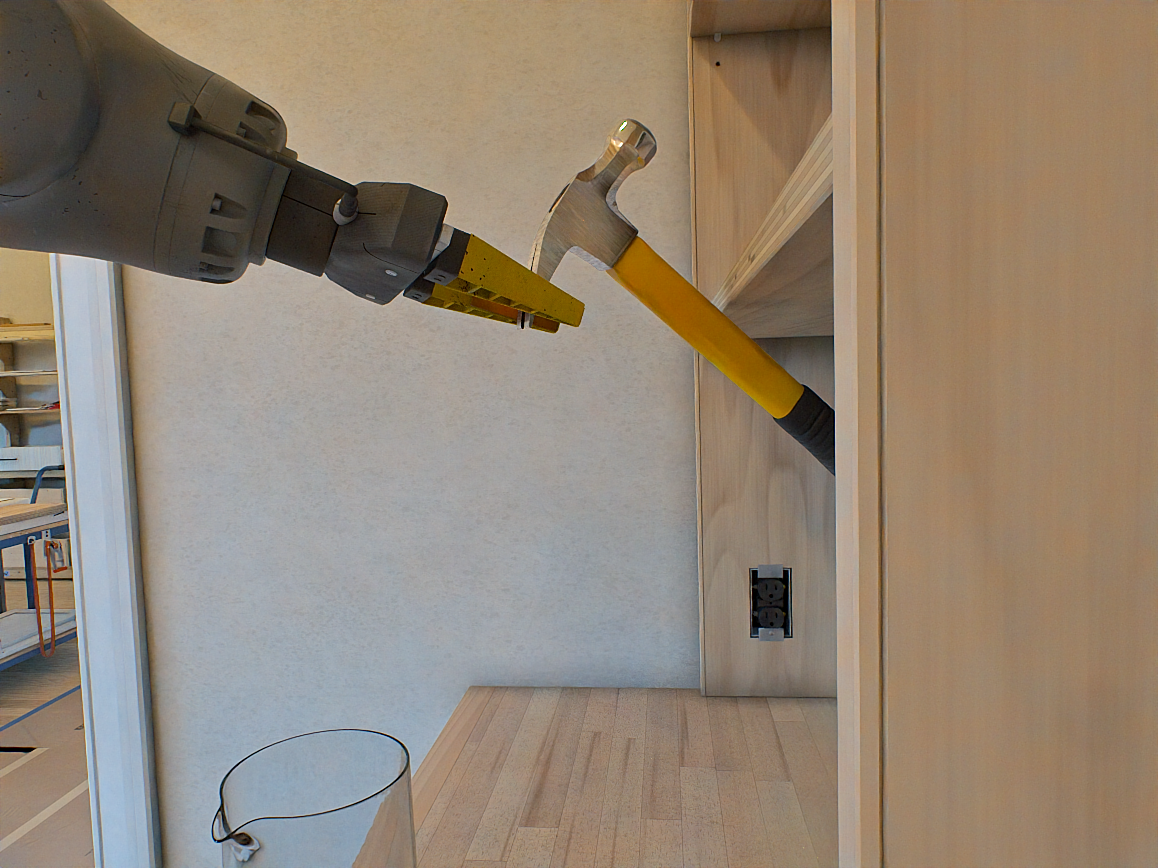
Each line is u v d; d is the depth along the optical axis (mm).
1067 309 163
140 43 361
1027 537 167
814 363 1034
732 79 1019
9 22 298
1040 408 165
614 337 1090
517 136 1084
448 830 777
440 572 1140
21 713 3374
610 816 793
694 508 1095
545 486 1115
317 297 1129
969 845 173
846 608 179
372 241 374
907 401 168
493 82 1082
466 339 1111
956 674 171
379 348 1125
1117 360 163
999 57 161
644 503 1102
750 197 1028
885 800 175
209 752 1198
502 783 864
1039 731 170
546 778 872
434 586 1142
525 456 1114
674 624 1109
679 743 946
